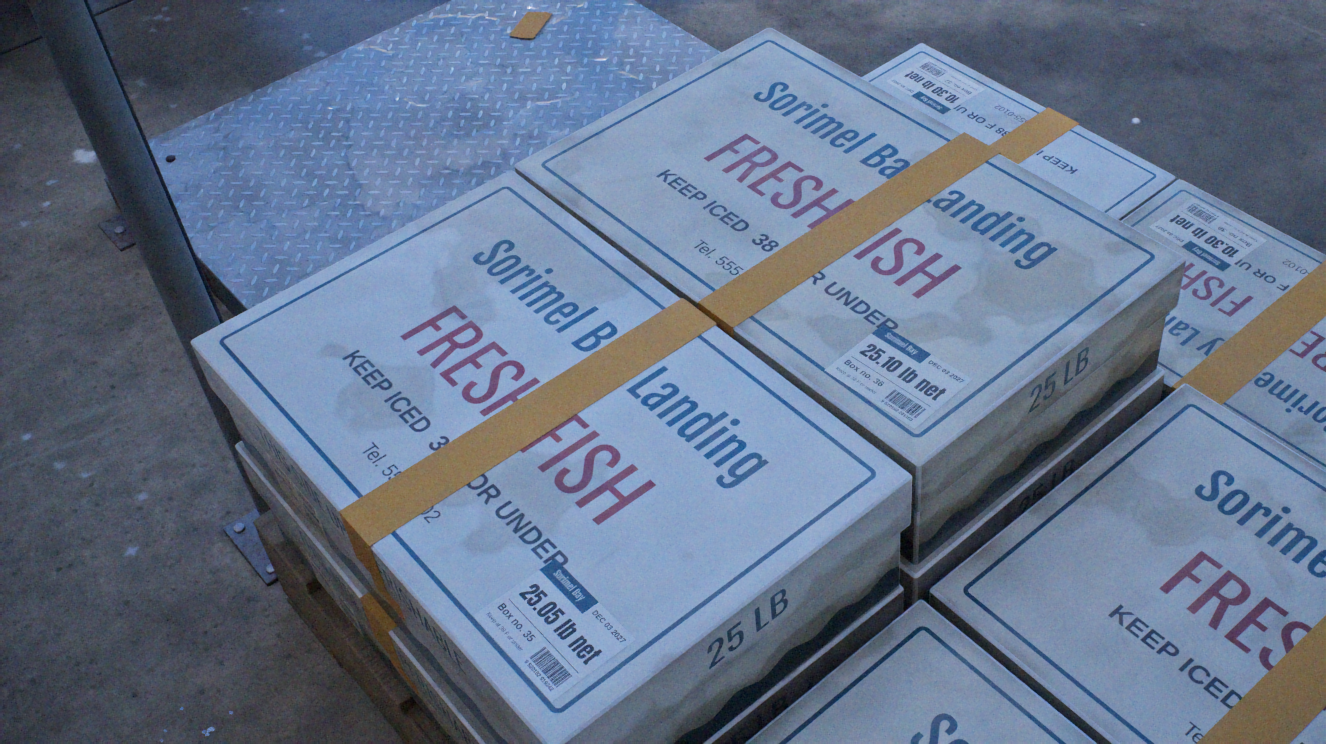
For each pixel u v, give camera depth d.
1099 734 1.148
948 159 1.451
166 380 1.901
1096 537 1.282
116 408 1.868
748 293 1.324
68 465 1.801
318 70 2.261
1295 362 1.455
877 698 1.178
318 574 1.447
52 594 1.658
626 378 1.255
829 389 1.232
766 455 1.183
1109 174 1.688
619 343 1.287
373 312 1.335
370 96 2.201
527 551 1.125
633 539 1.128
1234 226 1.609
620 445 1.200
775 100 1.543
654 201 1.430
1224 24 2.362
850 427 1.220
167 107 2.361
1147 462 1.341
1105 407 1.385
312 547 1.350
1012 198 1.403
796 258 1.355
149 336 1.964
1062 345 1.255
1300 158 2.101
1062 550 1.274
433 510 1.160
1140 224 1.621
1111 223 1.368
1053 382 1.262
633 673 1.041
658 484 1.167
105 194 2.201
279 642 1.592
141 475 1.782
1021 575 1.257
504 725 1.078
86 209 2.176
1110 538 1.280
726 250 1.370
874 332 1.279
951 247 1.356
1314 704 1.151
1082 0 2.438
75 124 2.341
